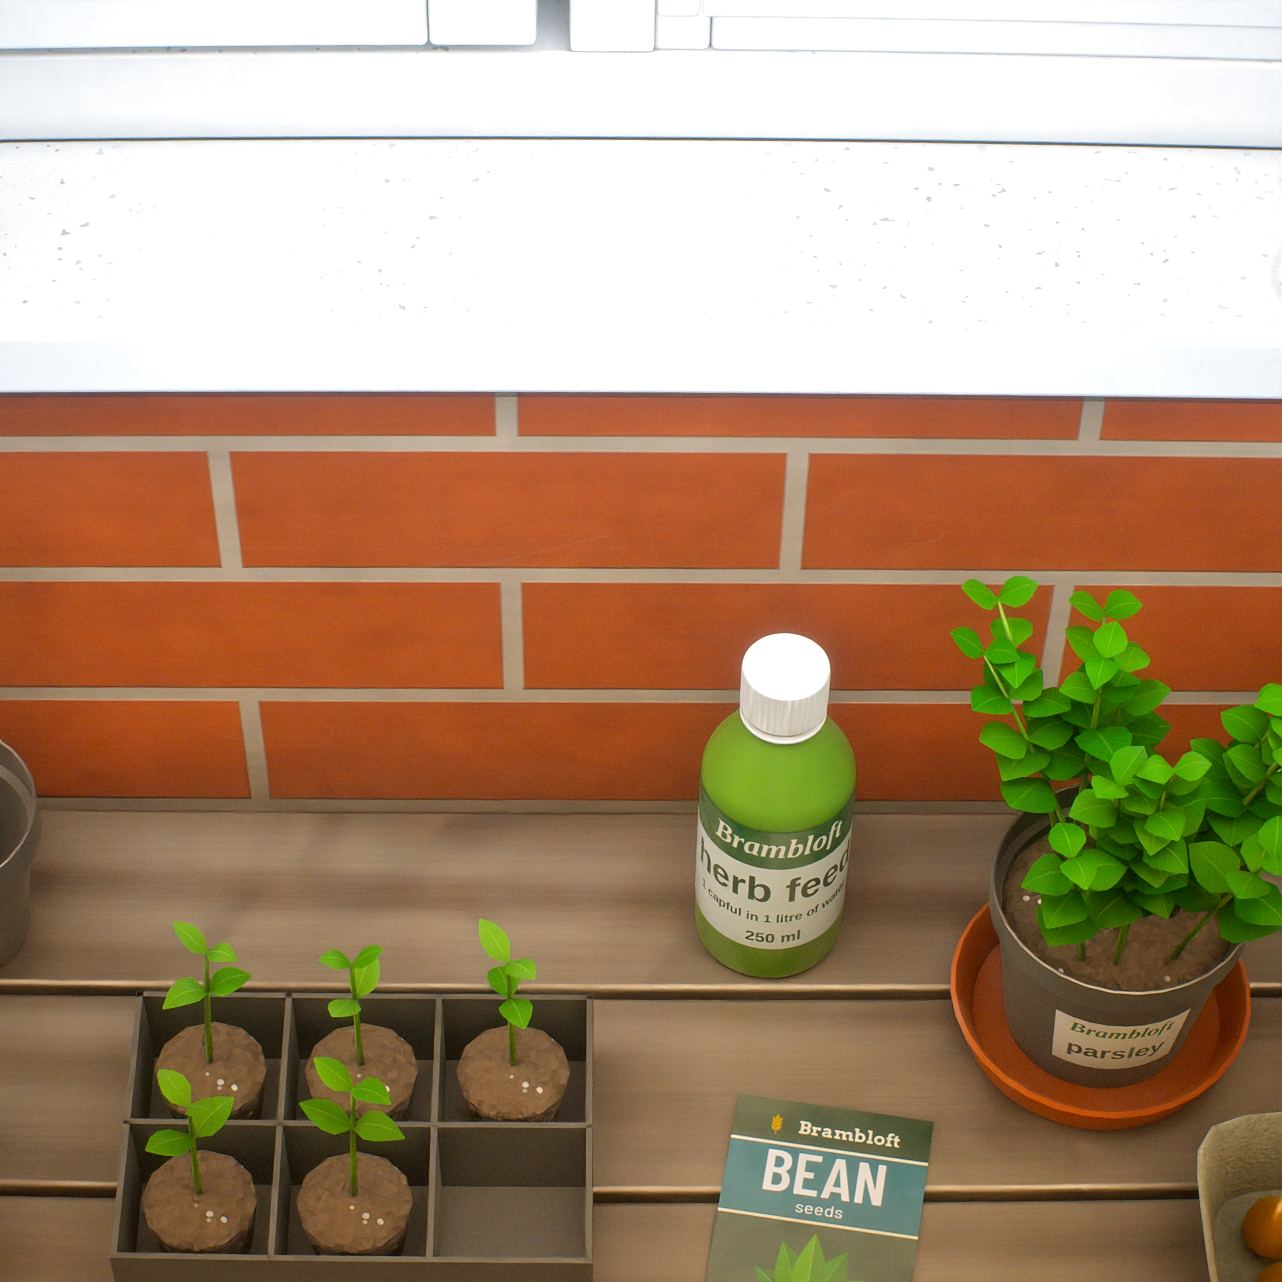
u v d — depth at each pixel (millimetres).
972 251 1175
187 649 1317
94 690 1336
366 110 1203
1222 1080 1298
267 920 1343
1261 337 1149
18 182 1193
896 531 1267
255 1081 1243
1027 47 1185
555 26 1194
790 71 1191
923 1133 1278
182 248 1169
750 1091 1292
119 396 1206
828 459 1236
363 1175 1213
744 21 1175
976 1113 1286
